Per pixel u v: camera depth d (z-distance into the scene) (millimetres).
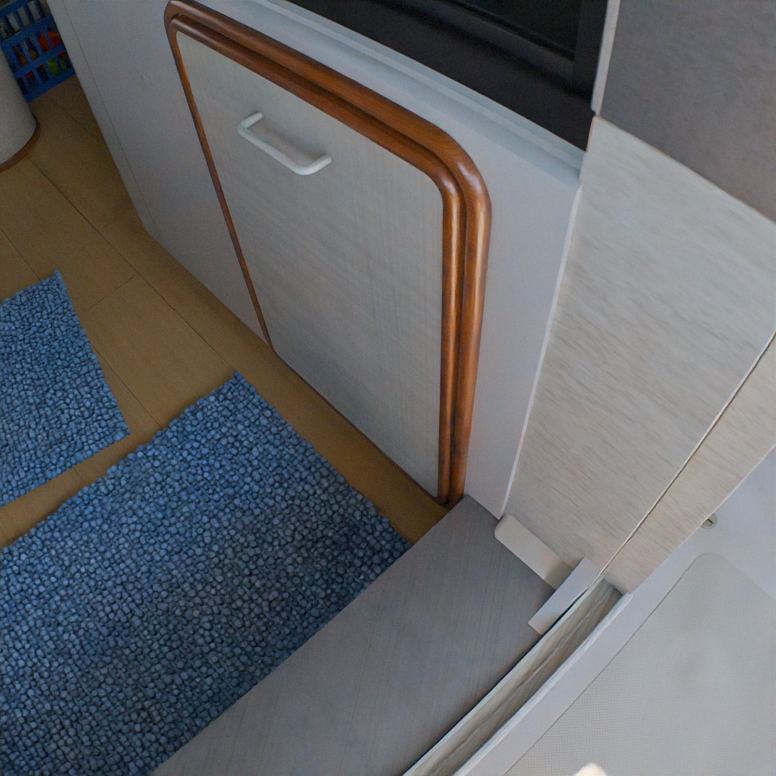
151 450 1331
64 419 1383
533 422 752
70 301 1559
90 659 1122
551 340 624
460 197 556
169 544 1238
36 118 1959
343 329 943
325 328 996
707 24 312
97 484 1312
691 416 532
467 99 516
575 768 990
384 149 583
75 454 1351
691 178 389
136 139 1170
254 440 1334
